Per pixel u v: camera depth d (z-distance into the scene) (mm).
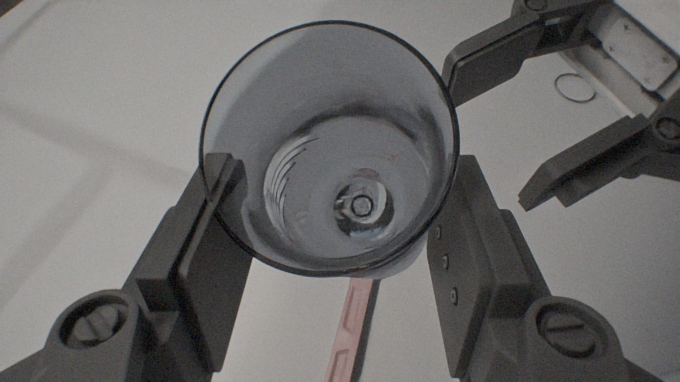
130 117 531
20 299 407
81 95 550
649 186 489
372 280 405
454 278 78
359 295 400
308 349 388
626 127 135
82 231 447
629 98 181
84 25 625
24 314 399
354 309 393
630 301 416
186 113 536
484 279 63
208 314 75
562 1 161
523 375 54
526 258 75
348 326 384
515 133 528
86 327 59
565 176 136
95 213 458
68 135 515
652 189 487
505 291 61
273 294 414
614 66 180
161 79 568
